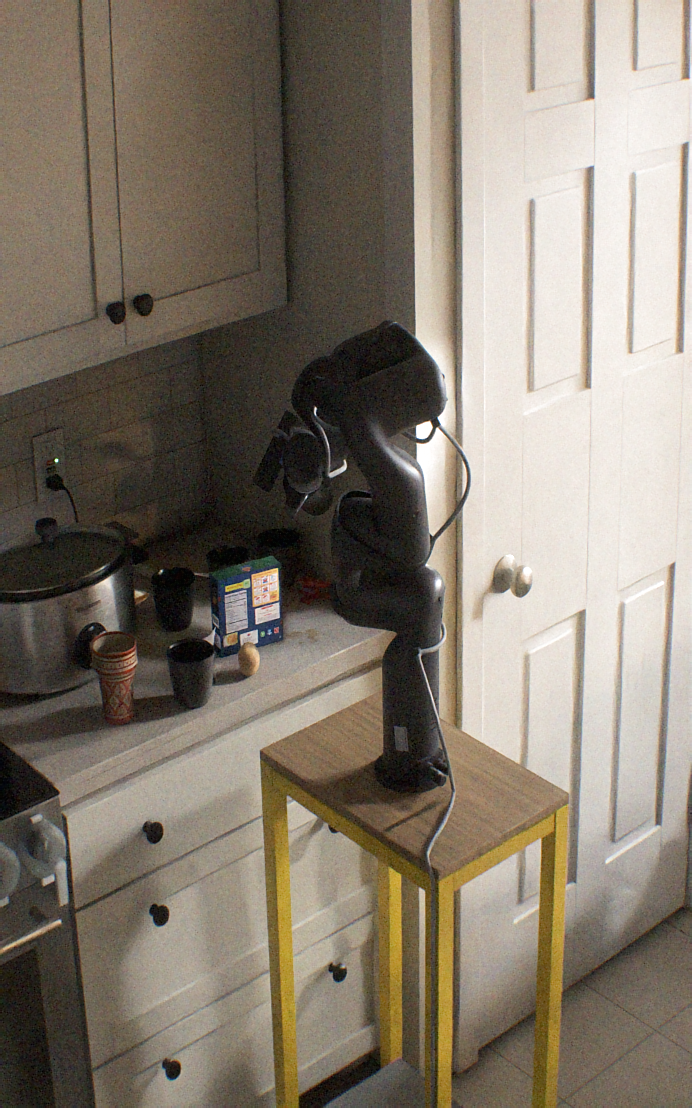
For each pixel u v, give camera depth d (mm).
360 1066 3708
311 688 3180
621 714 3784
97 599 3074
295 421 3125
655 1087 3602
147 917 3066
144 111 3013
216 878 3156
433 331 3121
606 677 3708
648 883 4014
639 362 3552
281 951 3099
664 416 3633
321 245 3245
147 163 3044
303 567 3522
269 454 3127
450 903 2703
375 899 3449
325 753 2975
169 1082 3199
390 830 2767
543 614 3515
